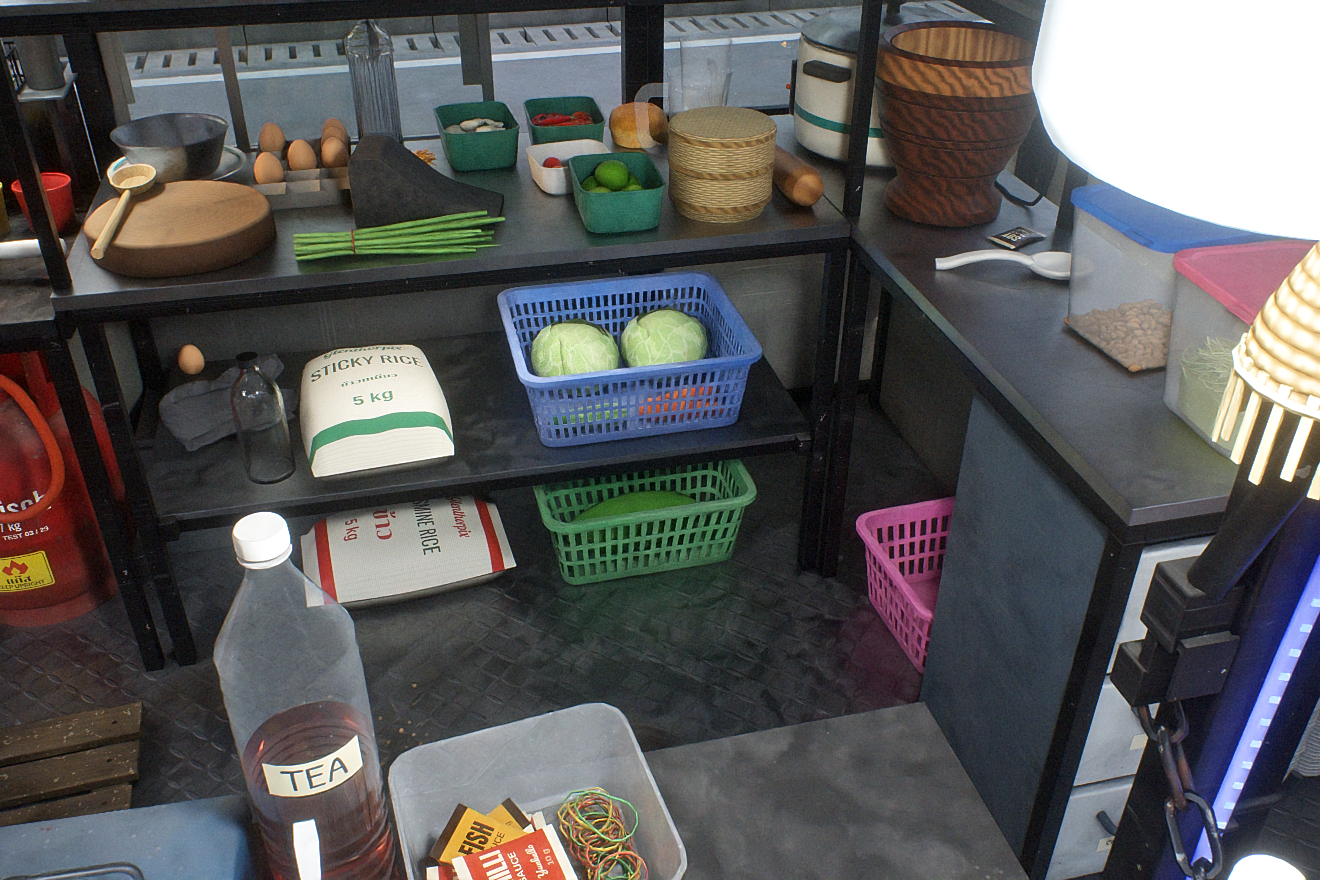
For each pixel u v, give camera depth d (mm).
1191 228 1220
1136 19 268
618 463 1796
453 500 2005
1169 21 261
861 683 1759
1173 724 689
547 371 1876
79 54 1747
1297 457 415
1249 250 1171
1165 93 268
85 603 1874
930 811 895
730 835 875
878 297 2371
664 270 2222
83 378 2040
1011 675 1409
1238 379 433
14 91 1331
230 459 1776
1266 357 418
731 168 1588
